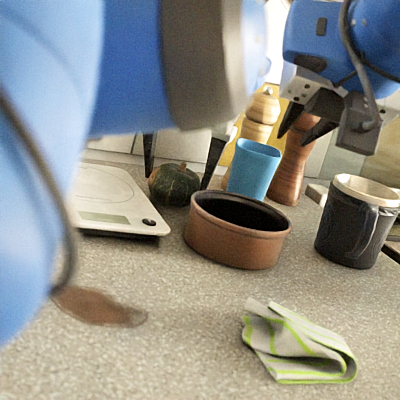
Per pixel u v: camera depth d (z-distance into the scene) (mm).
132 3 350
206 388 615
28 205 220
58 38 252
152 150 1001
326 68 699
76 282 729
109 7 351
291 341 680
